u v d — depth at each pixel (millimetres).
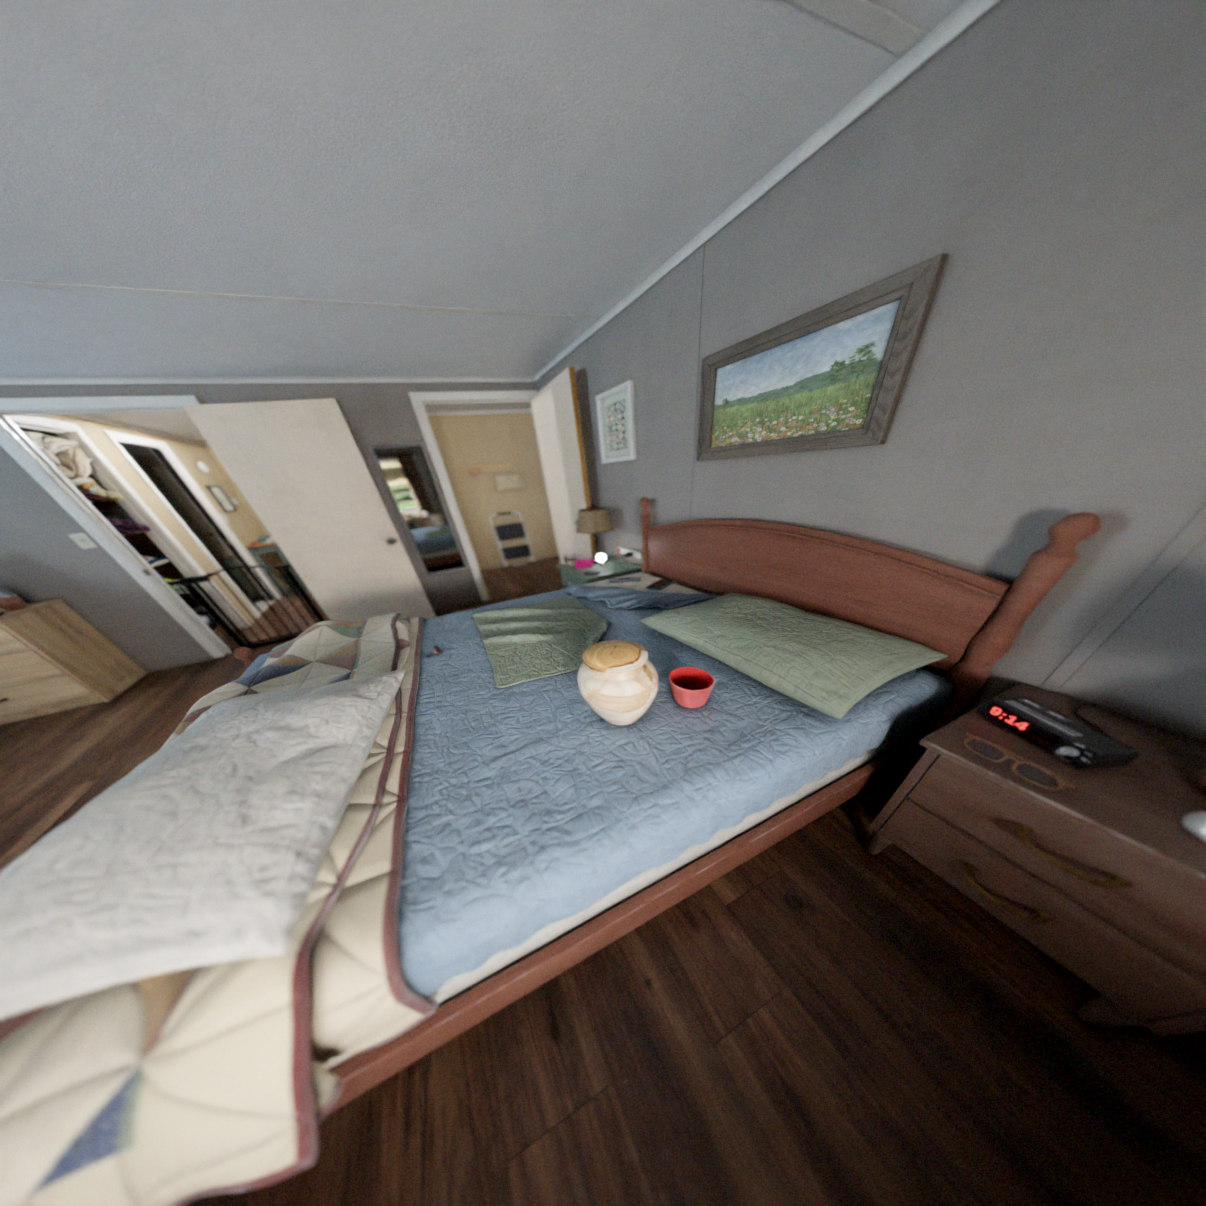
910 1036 647
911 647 868
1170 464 573
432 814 640
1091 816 525
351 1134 604
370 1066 511
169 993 392
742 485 1308
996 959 731
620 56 607
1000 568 790
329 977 428
